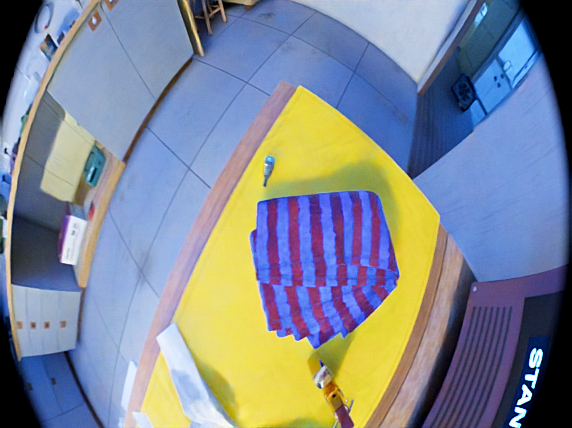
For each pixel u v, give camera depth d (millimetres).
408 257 224
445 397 119
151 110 948
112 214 837
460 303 209
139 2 388
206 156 914
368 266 190
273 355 199
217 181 237
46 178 368
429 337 201
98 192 759
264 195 235
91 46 270
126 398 165
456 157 458
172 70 897
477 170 317
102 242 798
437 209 525
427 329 204
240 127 949
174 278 212
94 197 745
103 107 525
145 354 186
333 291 186
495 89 820
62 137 462
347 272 188
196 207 863
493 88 854
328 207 204
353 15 1075
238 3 1248
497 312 88
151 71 743
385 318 209
